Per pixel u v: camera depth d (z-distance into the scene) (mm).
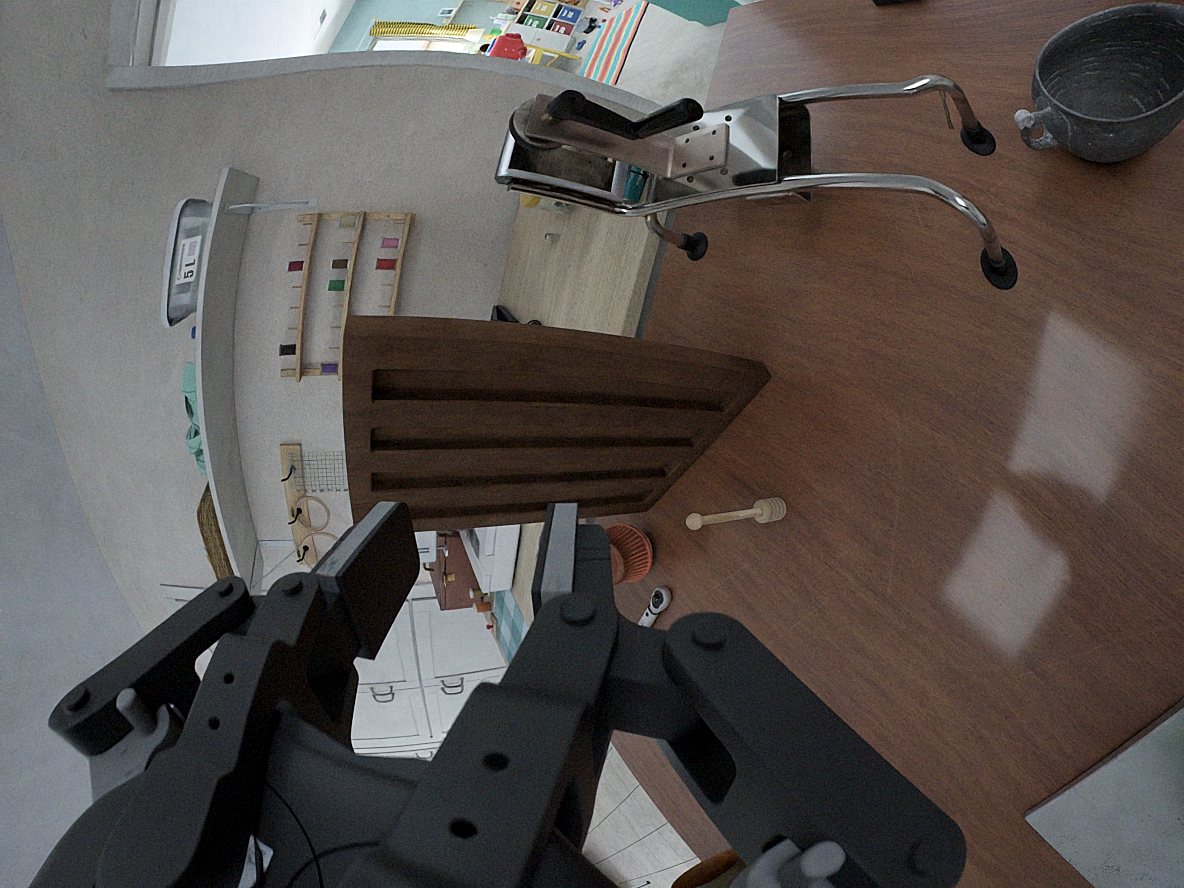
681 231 462
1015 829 82
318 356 881
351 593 70
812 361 335
